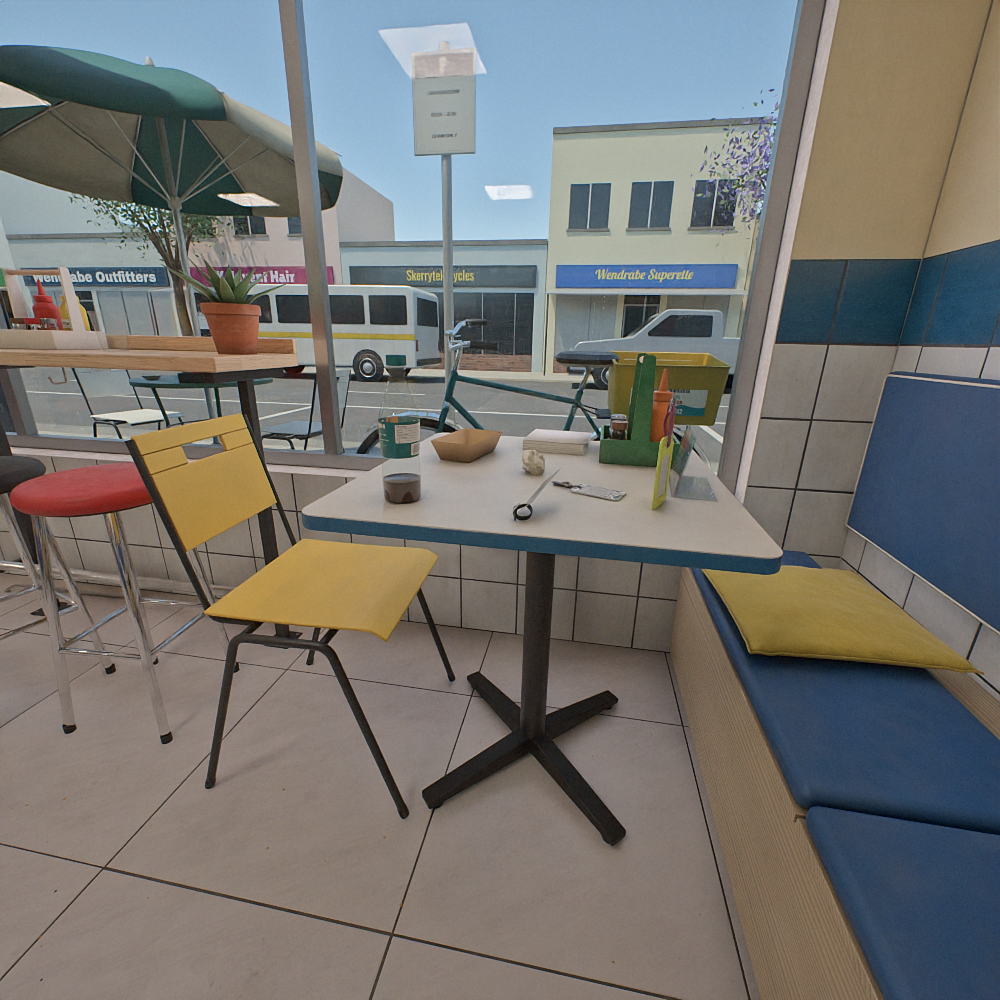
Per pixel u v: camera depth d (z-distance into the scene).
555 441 1.142
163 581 1.485
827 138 1.114
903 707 0.760
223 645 1.430
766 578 1.067
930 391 1.011
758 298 1.313
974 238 0.999
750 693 0.805
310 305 1.536
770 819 0.724
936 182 1.104
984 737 0.704
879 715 0.742
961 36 1.022
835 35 1.056
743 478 1.418
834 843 0.551
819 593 1.001
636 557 0.636
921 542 1.005
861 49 1.056
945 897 0.497
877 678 0.825
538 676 1.112
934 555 0.966
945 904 0.491
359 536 1.673
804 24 1.122
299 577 1.130
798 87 1.160
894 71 1.058
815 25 1.120
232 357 1.223
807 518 1.388
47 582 1.129
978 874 0.520
